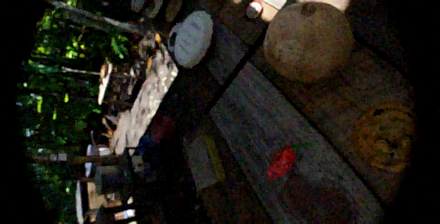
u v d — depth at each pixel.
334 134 0.220
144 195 2.483
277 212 0.260
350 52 0.179
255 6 0.467
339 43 0.171
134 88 3.219
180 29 0.622
